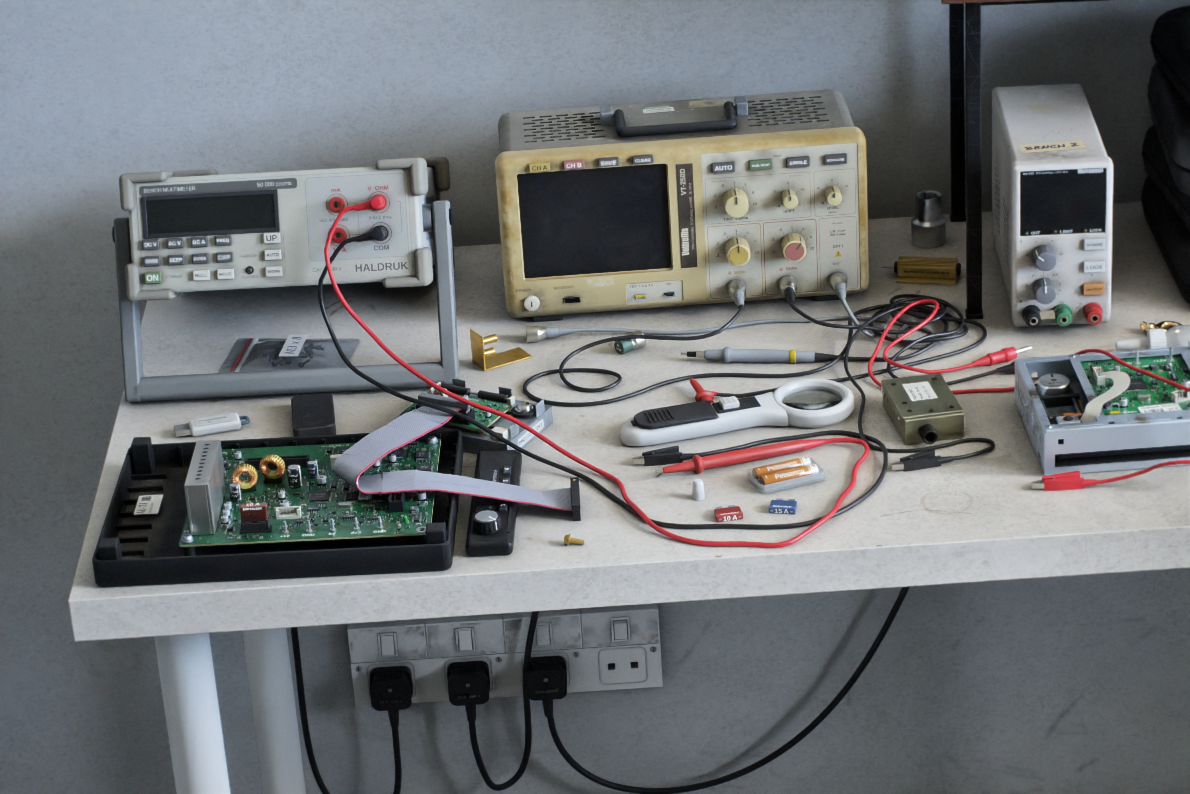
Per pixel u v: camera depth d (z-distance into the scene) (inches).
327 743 114.05
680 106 98.84
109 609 82.88
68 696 112.80
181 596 82.77
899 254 101.12
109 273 105.36
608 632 111.59
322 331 98.16
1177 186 95.03
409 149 103.70
